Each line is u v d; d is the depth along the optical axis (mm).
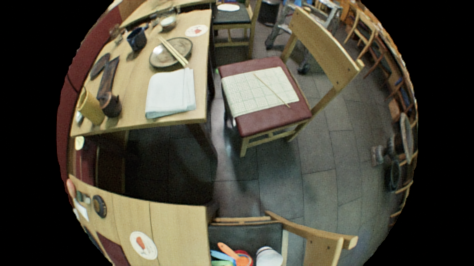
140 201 317
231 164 1052
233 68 764
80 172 550
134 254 254
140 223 296
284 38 1505
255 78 742
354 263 658
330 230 879
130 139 1091
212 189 995
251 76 745
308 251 304
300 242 863
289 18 1706
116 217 291
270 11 1376
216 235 515
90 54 656
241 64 775
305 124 803
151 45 498
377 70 1518
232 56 1372
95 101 330
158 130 1121
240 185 1008
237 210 952
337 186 997
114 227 277
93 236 223
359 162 1057
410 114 798
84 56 558
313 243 297
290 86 733
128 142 1082
